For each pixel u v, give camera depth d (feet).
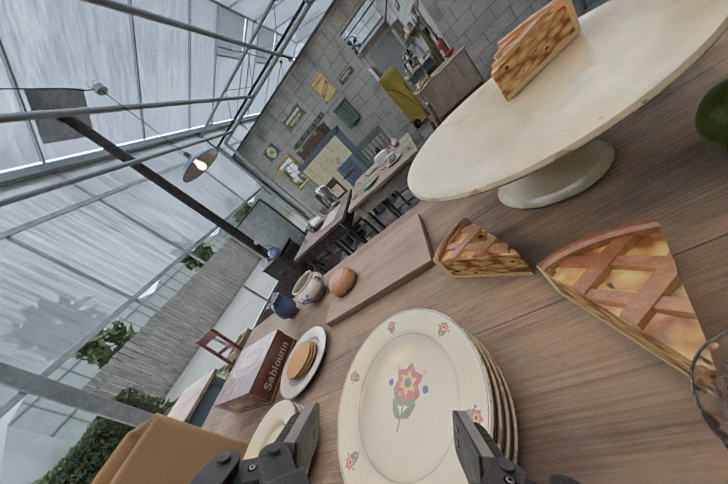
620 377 0.586
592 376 0.622
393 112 13.457
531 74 1.000
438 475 0.583
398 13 17.178
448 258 1.086
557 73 0.887
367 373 0.988
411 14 14.822
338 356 1.484
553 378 0.676
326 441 1.123
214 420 2.265
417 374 0.833
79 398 5.795
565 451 0.574
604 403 0.578
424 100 8.602
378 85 12.779
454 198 0.867
